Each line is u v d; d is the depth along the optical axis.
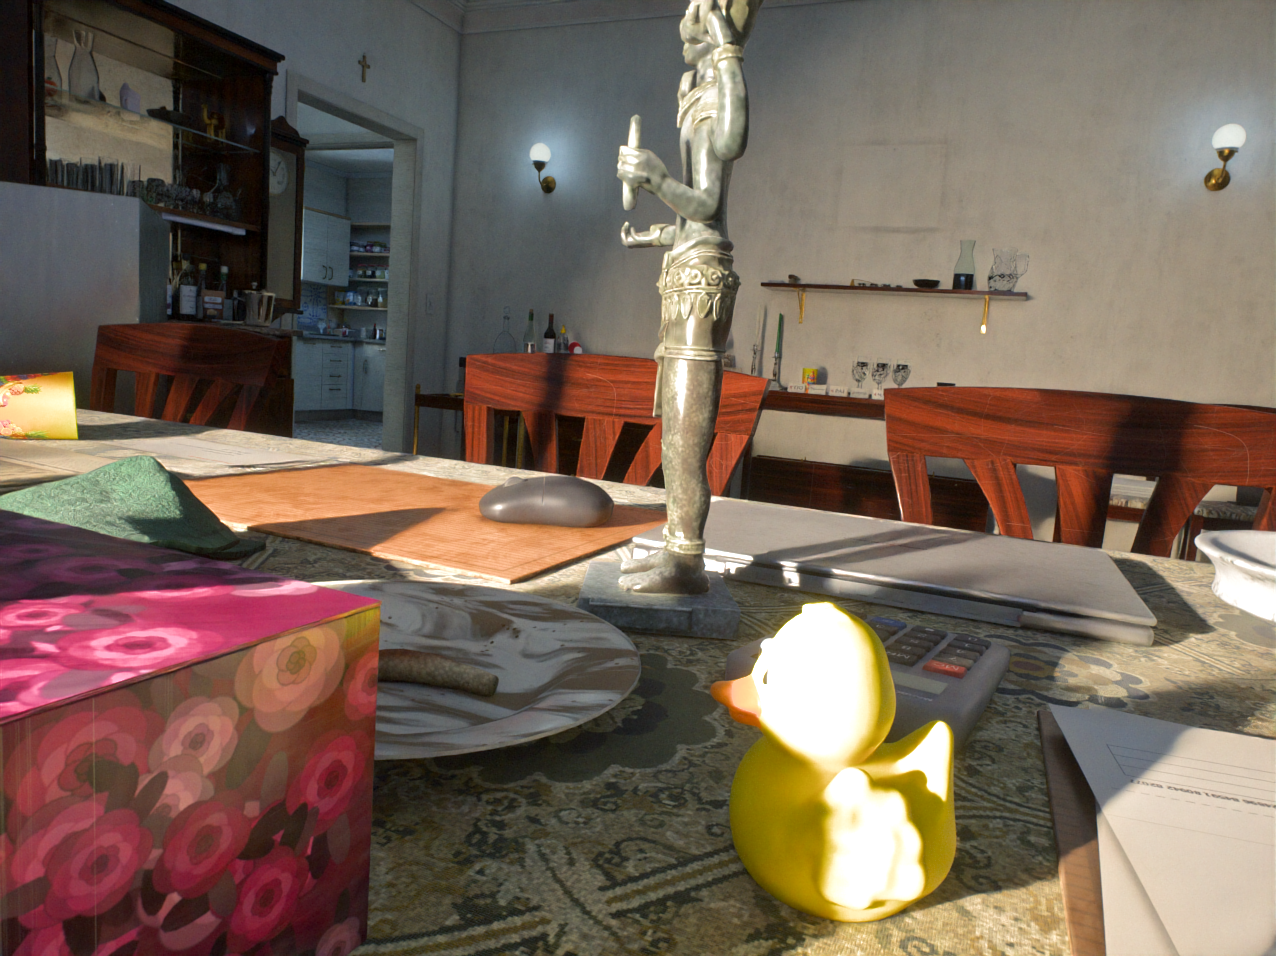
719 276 0.456
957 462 4.618
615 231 5.268
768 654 0.251
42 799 0.138
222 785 0.169
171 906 0.162
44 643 0.162
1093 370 4.329
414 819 0.272
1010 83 4.361
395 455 1.093
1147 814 0.291
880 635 0.441
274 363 1.457
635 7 5.073
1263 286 4.025
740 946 0.224
